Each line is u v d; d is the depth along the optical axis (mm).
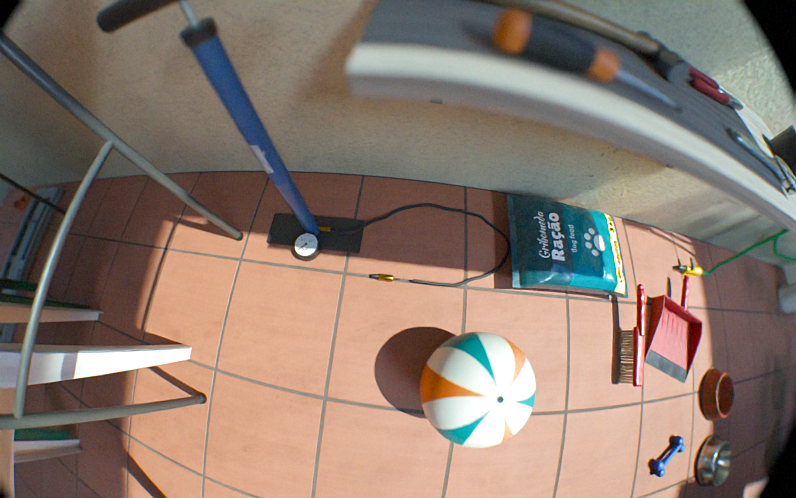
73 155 607
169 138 573
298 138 580
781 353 403
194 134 563
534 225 553
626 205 587
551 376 509
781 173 107
